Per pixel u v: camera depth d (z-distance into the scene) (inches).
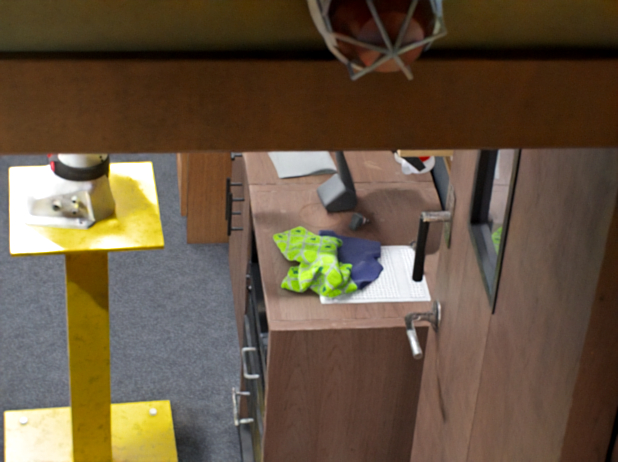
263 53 57.17
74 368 145.79
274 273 133.36
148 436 159.96
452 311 113.84
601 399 81.57
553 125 60.10
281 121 58.43
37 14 55.38
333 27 53.32
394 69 52.97
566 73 58.76
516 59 58.16
